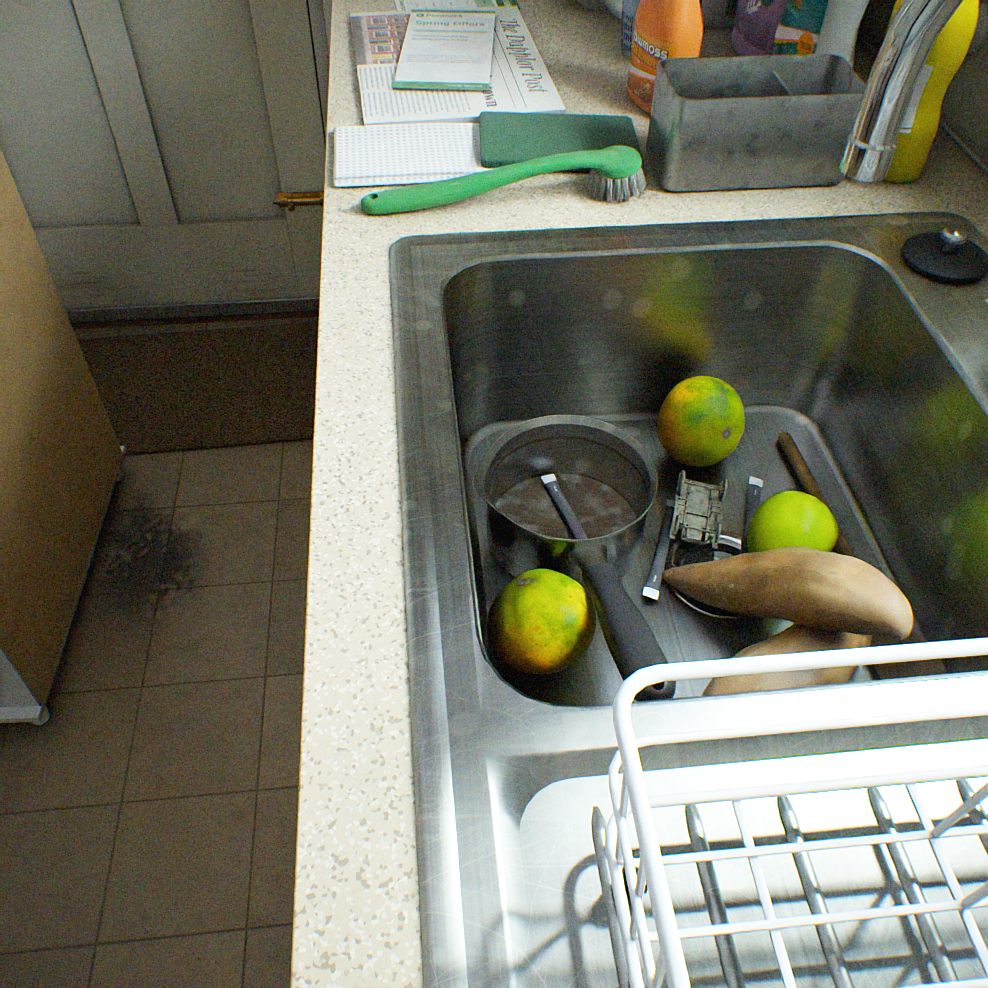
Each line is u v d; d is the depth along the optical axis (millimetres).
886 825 430
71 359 1571
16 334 1374
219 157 1921
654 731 457
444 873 407
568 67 1004
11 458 1346
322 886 406
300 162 1934
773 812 436
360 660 486
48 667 1446
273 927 1257
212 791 1389
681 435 781
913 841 427
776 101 767
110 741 1443
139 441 1895
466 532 546
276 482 1829
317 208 2014
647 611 718
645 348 822
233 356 2088
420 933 393
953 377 662
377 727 459
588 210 800
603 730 457
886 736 460
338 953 387
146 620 1599
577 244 759
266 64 1783
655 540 768
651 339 816
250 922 1261
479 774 440
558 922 401
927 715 385
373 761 447
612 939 395
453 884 404
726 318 809
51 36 1718
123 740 1444
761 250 766
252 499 1797
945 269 728
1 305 1330
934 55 753
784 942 396
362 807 431
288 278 2135
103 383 2018
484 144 851
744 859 421
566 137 868
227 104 1843
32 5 1677
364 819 427
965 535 652
